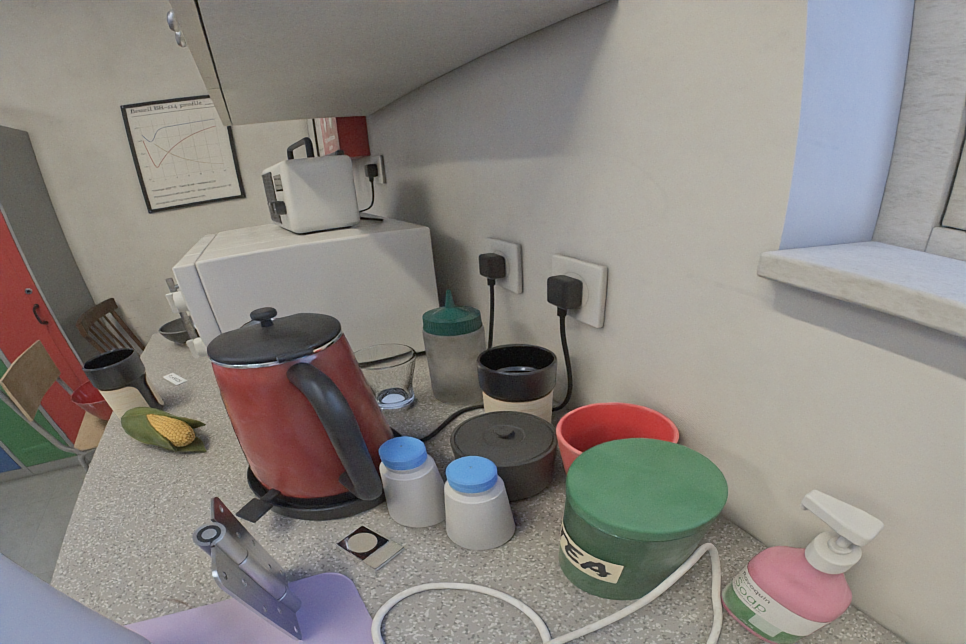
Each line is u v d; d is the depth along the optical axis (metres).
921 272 0.214
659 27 0.248
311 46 0.347
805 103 0.203
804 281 0.232
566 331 0.530
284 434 0.351
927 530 0.213
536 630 0.283
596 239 0.422
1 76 0.996
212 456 0.491
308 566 0.342
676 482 0.276
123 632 0.205
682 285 0.350
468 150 0.570
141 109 1.336
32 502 1.329
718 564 0.311
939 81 0.218
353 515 0.406
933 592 0.209
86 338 1.373
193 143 1.522
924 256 0.269
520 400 0.472
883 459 0.236
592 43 0.307
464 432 0.428
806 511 0.301
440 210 0.729
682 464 0.293
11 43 0.947
